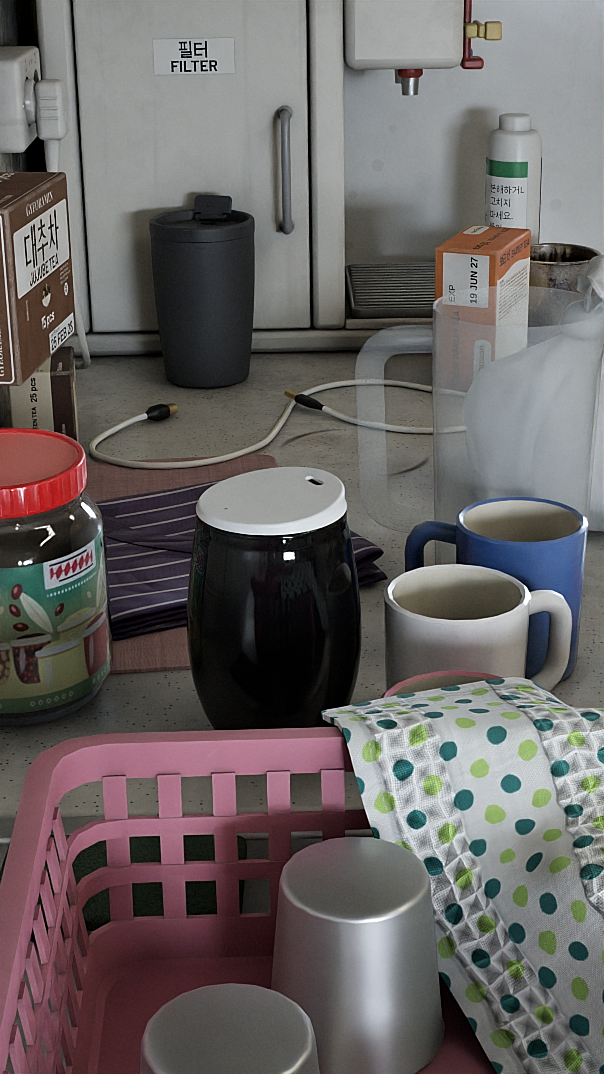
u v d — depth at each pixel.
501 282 1.379
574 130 1.743
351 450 1.286
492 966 0.633
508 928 0.629
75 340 1.531
